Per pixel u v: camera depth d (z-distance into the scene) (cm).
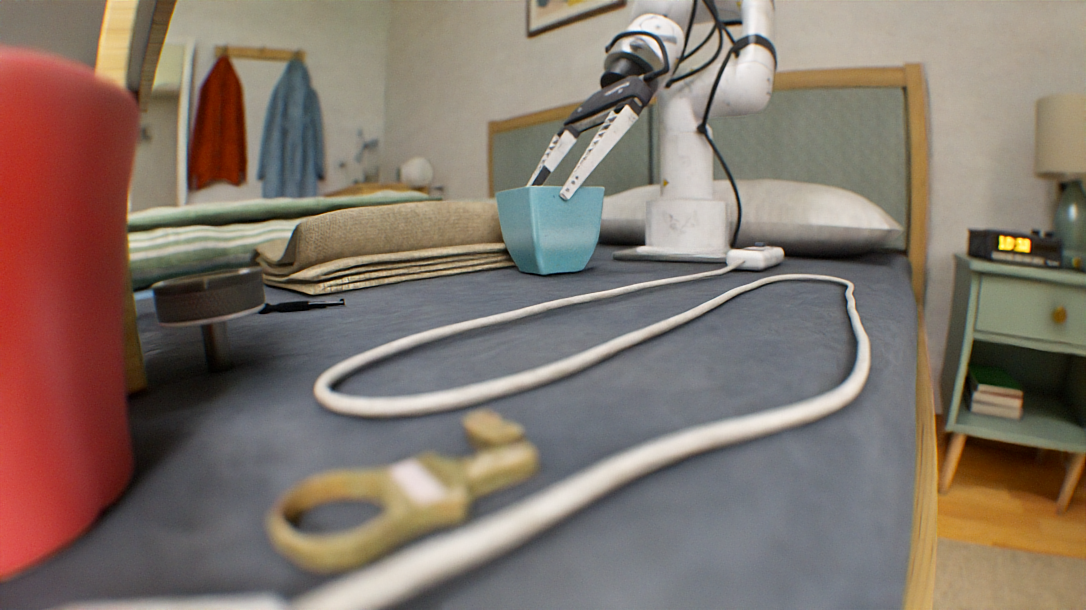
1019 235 63.9
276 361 18.9
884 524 9.1
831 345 20.0
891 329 24.8
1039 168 64.4
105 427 6.5
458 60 205.2
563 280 44.4
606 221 92.9
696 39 131.2
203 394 14.2
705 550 7.4
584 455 11.2
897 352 21.6
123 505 6.7
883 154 98.7
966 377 93.2
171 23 141.3
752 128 120.0
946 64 86.8
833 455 10.8
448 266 48.2
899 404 15.8
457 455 11.1
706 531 8.0
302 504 8.1
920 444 33.7
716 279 44.6
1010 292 64.8
